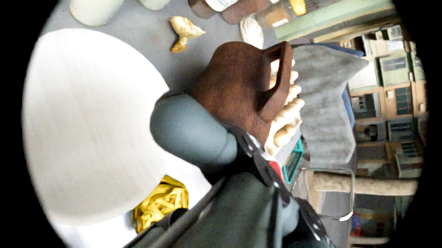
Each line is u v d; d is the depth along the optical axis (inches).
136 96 4.18
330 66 88.58
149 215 7.65
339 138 93.30
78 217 2.90
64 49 3.07
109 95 3.70
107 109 3.64
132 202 3.75
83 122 3.26
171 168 10.12
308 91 97.48
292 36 86.60
